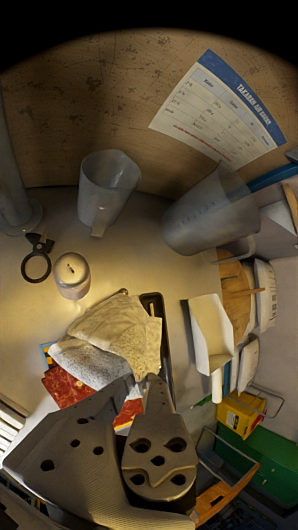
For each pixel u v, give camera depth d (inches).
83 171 6.72
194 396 15.06
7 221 5.99
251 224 19.93
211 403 70.20
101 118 3.15
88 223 8.91
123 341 4.57
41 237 7.21
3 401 5.97
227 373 62.48
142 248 11.10
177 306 13.03
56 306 8.43
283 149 3.98
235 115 2.79
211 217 18.47
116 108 2.73
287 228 12.21
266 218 16.99
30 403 7.43
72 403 8.56
